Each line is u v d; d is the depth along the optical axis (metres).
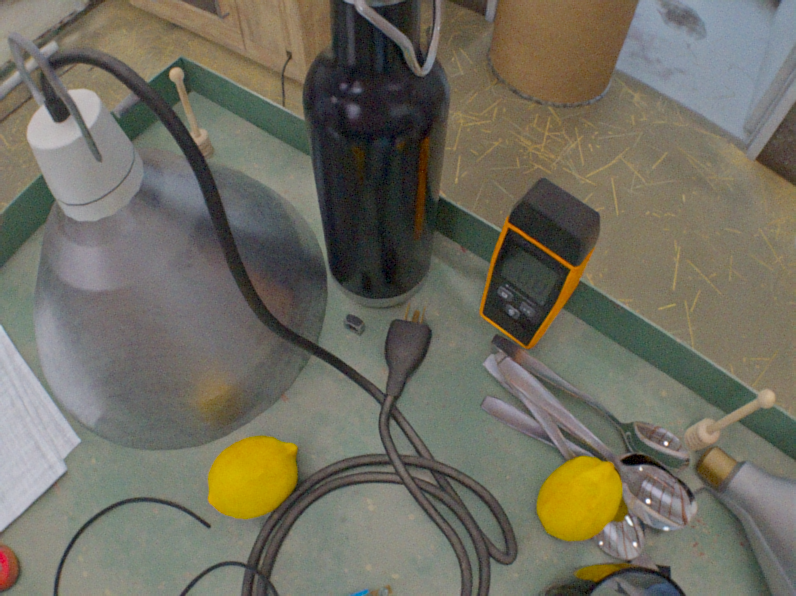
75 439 0.412
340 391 0.441
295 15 1.423
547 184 0.336
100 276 0.338
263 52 1.641
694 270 1.436
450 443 0.424
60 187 0.298
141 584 0.366
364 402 0.437
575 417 0.434
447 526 0.387
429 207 0.379
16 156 1.594
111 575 0.367
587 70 1.569
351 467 0.409
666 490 0.382
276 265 0.423
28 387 0.430
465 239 0.491
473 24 1.884
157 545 0.380
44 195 0.493
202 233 0.368
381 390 0.442
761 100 1.572
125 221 0.332
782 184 1.597
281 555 0.382
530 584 0.375
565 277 0.355
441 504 0.402
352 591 0.372
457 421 0.432
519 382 0.422
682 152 1.634
